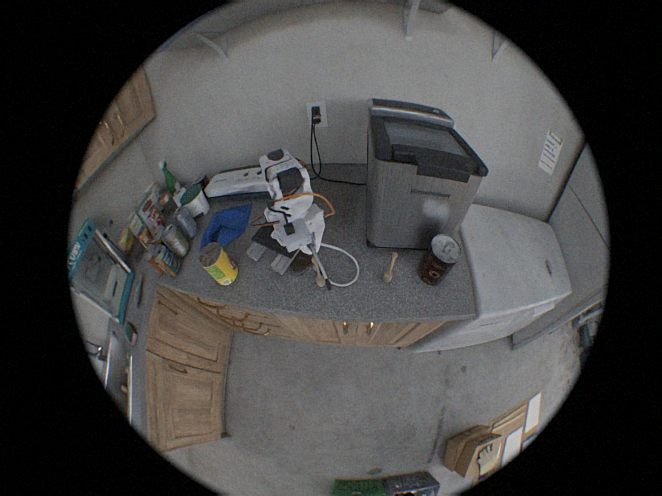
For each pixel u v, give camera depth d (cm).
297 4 15.0
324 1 15.0
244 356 118.3
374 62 41.5
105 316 33.2
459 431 68.7
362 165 78.3
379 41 32.5
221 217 64.8
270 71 44.7
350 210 63.4
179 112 49.4
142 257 58.9
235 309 71.7
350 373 111.8
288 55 39.2
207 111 54.8
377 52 37.3
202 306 79.4
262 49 34.4
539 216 77.3
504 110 38.9
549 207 67.1
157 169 76.2
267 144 73.5
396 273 50.1
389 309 45.0
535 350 86.6
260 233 55.4
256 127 66.1
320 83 50.9
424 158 28.7
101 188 29.7
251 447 70.7
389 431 83.4
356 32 29.8
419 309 44.3
